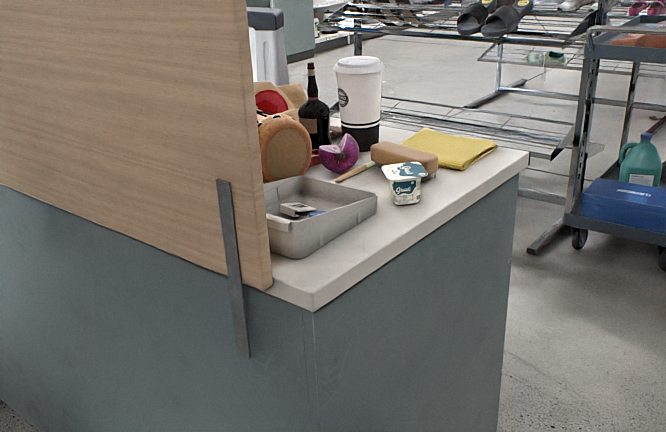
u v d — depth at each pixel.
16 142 1.120
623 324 2.176
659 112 4.337
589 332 2.145
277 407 0.942
